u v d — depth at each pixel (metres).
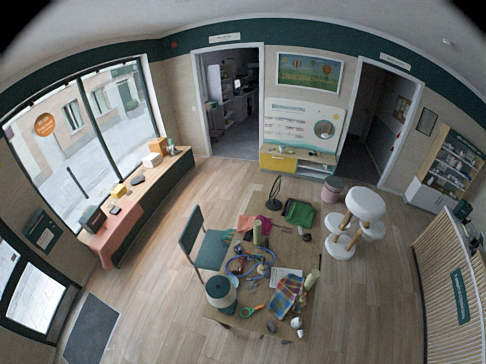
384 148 3.002
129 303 1.744
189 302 1.786
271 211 1.502
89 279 1.894
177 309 1.737
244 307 1.038
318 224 1.412
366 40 1.088
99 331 1.495
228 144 3.920
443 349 0.937
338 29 1.110
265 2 0.807
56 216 1.388
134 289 1.851
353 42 1.195
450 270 1.196
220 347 1.518
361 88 3.057
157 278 1.946
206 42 1.640
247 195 2.760
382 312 1.621
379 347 1.398
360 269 1.961
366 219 1.442
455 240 1.180
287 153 2.696
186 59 1.902
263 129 2.775
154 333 1.566
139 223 2.239
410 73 1.158
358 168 3.338
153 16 0.743
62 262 1.461
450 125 1.349
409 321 1.501
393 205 2.658
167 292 1.847
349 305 1.713
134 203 2.051
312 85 1.944
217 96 3.602
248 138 4.110
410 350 1.298
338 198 2.719
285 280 1.110
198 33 1.503
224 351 1.495
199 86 2.327
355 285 1.844
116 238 1.826
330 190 2.434
